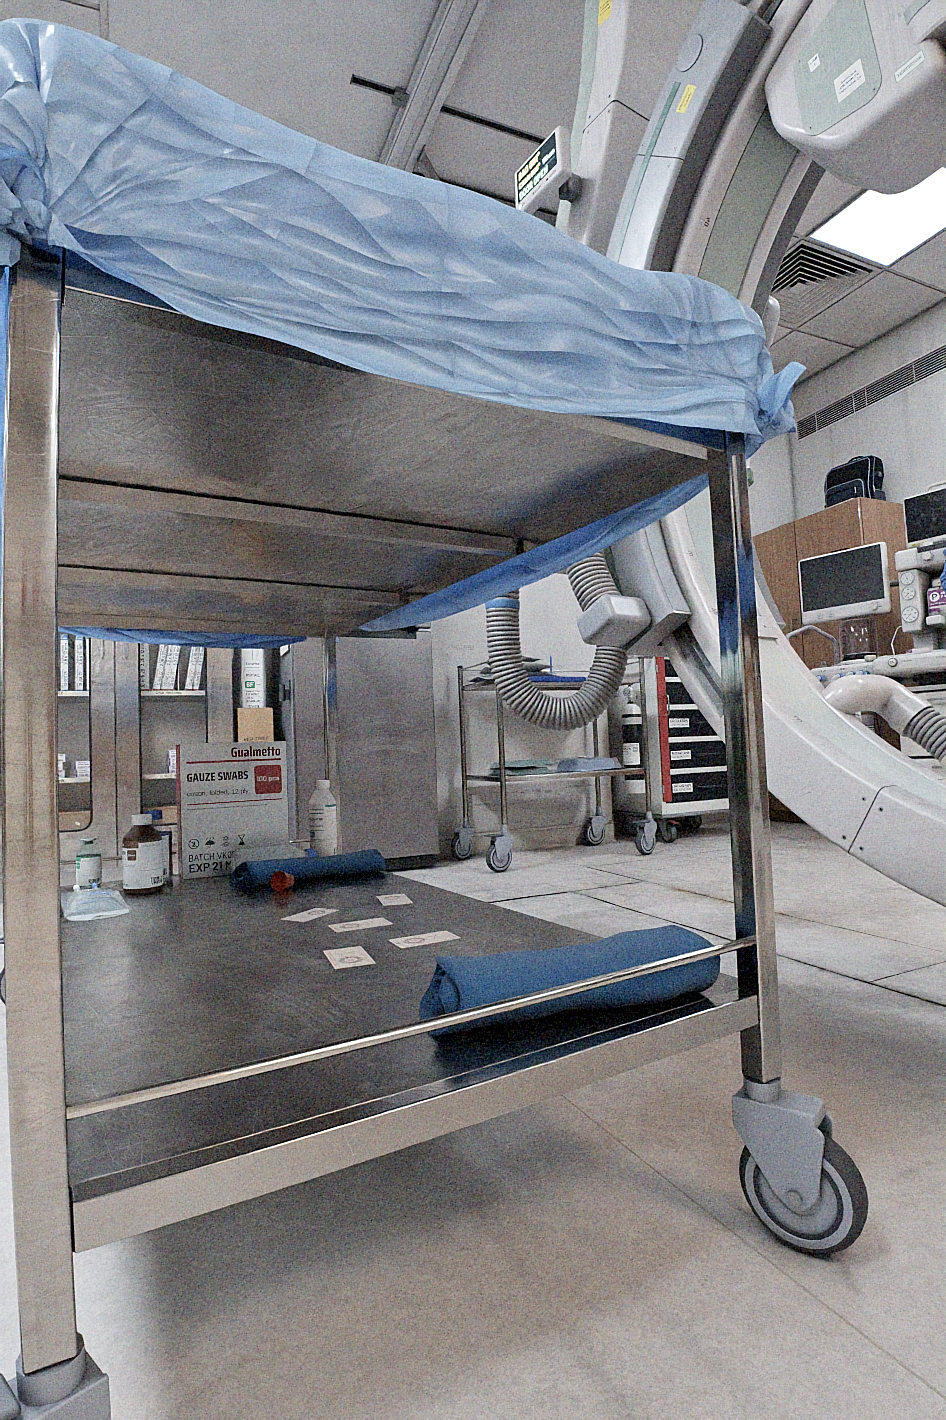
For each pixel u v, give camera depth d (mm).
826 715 1467
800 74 1336
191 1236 770
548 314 619
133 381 625
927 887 1153
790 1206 704
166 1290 688
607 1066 629
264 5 2191
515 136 2751
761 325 762
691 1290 665
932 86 1163
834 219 3249
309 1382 578
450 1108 550
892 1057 1135
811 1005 1381
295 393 662
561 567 1076
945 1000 1363
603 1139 942
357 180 529
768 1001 738
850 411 4488
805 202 1664
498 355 601
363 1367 592
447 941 994
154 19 2211
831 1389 547
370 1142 515
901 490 4171
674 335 717
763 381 755
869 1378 554
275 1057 496
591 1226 767
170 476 842
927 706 1510
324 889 1414
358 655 3135
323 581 1392
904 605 3345
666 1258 711
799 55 1336
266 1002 770
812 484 4754
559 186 1672
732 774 764
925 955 1648
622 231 1611
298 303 518
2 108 395
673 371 716
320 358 553
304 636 1856
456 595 1357
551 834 3735
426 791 3217
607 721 3923
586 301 644
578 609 3897
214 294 492
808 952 1724
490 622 1897
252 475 852
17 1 2117
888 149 1285
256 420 712
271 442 764
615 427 698
